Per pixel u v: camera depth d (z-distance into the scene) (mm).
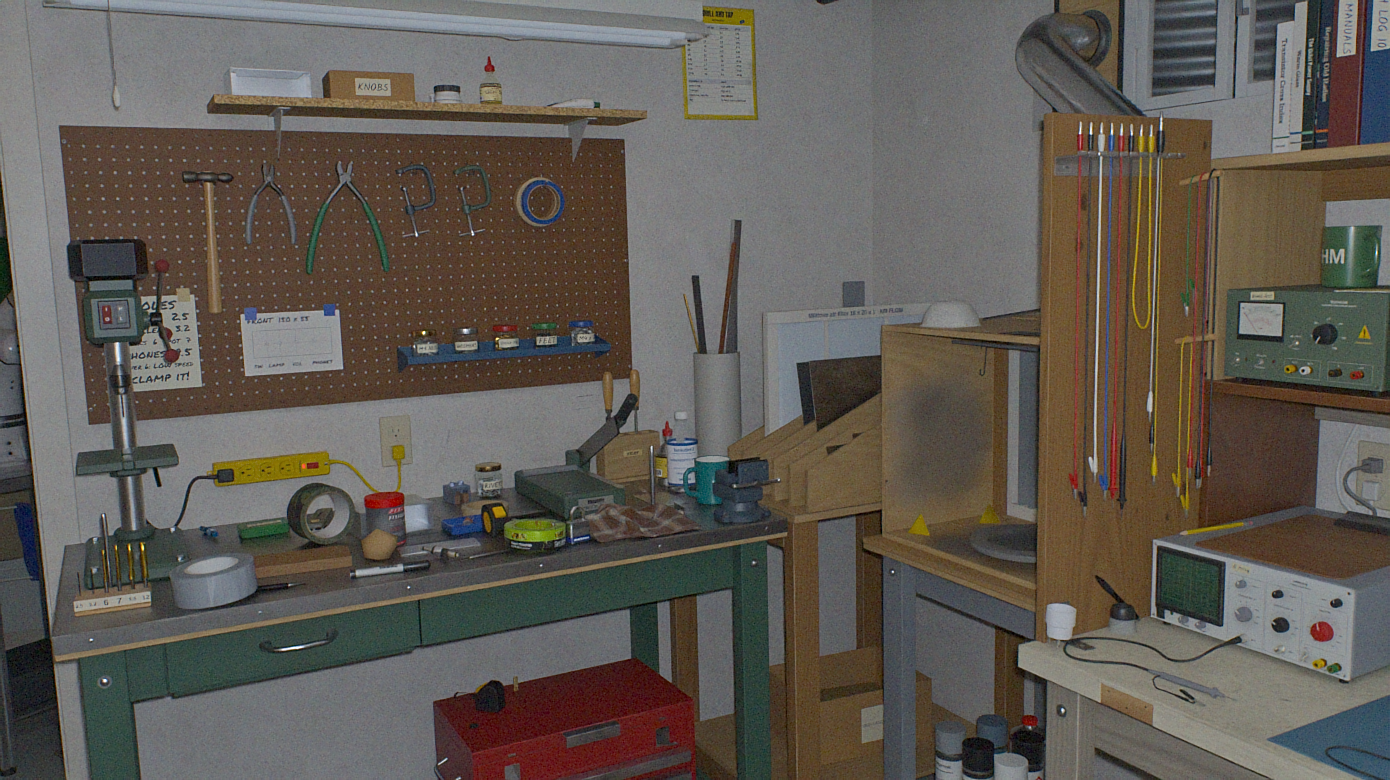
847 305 2666
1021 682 2677
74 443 2214
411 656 2587
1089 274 1664
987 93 2645
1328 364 1650
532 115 2434
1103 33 2391
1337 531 1764
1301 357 1687
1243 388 1763
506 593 2084
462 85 2504
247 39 2285
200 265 2266
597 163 2651
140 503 2141
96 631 1699
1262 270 1848
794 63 2907
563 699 2445
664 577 2241
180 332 2261
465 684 2658
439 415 2559
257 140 2292
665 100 2744
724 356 2685
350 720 2536
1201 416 1757
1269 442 1906
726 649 3000
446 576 1953
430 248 2484
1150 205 1664
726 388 2697
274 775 2468
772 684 2820
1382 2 1541
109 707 1748
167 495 2304
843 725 2667
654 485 2378
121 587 1817
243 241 2300
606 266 2690
